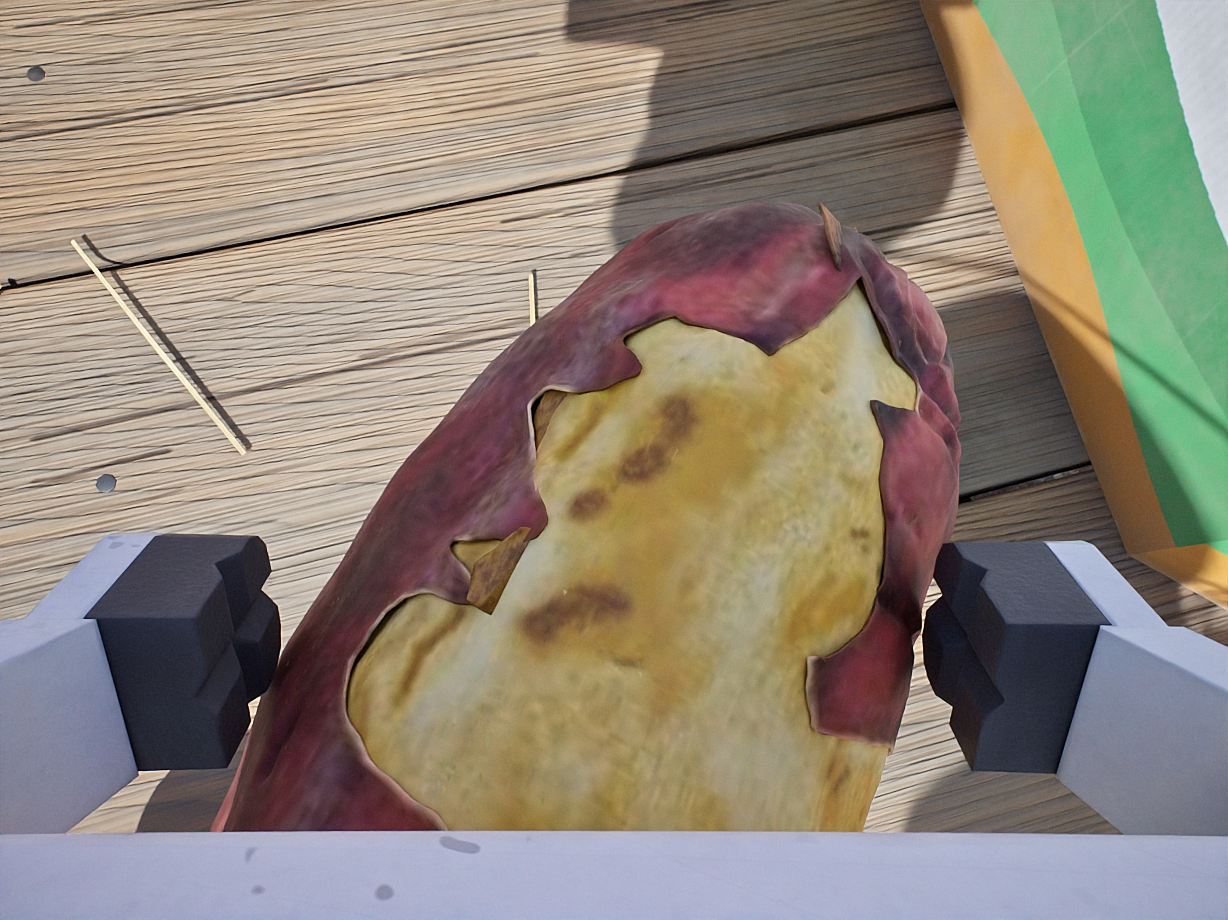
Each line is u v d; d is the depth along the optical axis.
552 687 0.082
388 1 0.485
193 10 0.472
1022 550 0.094
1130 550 0.454
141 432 0.423
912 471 0.097
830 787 0.091
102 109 0.456
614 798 0.079
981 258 0.487
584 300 0.105
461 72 0.480
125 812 0.388
